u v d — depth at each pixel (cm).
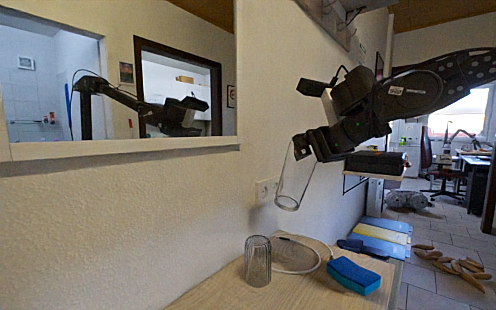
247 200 66.2
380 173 134.0
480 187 313.7
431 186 448.7
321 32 99.5
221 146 55.6
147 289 42.9
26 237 28.7
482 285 169.3
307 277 54.3
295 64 82.7
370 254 127.5
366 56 174.5
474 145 477.2
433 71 30.0
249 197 66.9
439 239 247.1
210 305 45.7
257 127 67.0
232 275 55.2
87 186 33.6
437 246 232.4
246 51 60.0
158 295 45.0
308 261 60.9
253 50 62.3
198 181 50.7
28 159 27.3
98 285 36.0
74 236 32.9
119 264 38.3
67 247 32.3
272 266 58.8
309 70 92.9
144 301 42.6
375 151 164.2
